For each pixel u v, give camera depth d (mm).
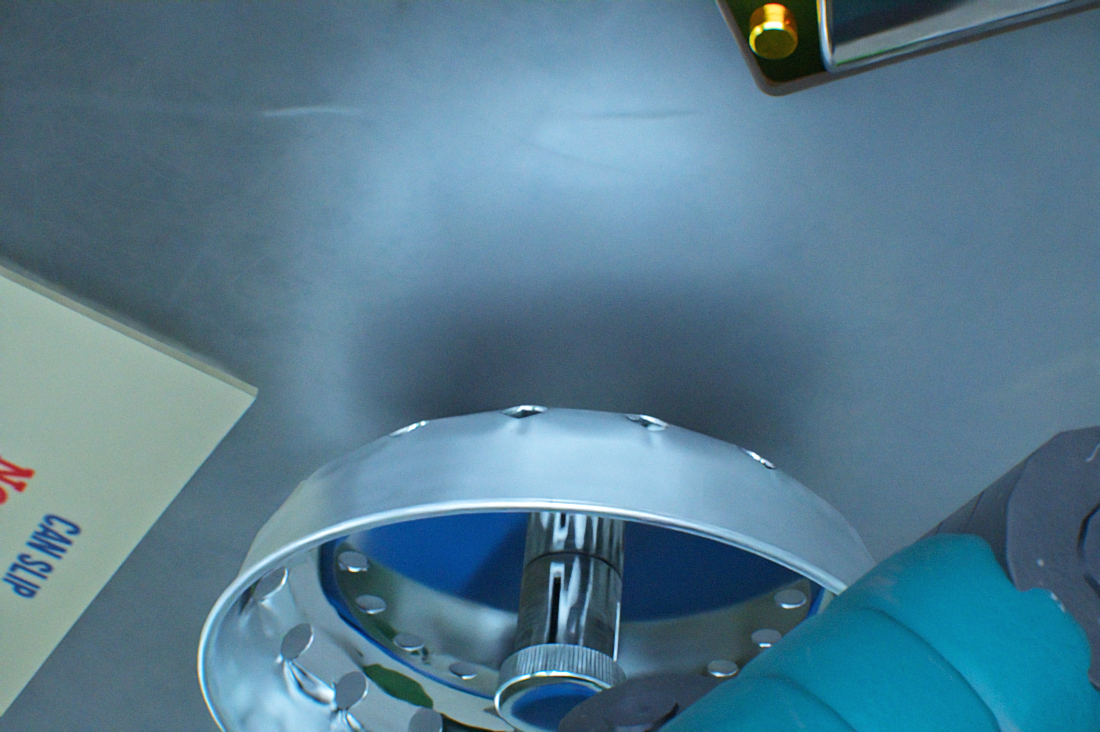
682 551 186
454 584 195
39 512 210
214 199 168
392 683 209
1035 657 88
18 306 180
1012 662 87
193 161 164
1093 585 91
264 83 156
